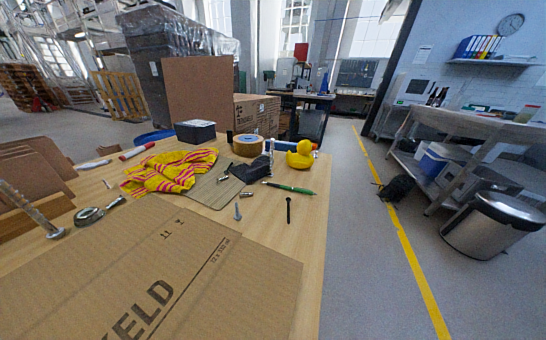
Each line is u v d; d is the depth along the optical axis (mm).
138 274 171
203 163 410
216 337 131
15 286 148
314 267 196
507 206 810
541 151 2338
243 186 341
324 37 5146
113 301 147
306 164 412
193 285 165
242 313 147
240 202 300
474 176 1147
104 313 138
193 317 142
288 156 412
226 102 1118
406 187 1359
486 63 2274
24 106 4215
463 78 2512
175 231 225
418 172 1698
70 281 158
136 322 135
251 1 5612
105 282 161
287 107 7875
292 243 226
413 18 2420
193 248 204
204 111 1234
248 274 179
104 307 142
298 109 4386
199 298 156
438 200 1210
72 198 265
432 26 2385
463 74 2490
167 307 147
